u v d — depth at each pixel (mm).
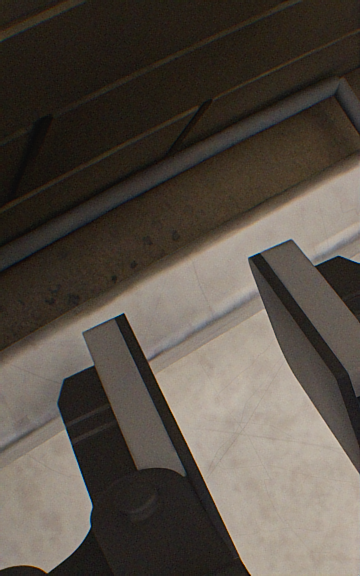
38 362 188
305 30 980
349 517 300
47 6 598
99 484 151
